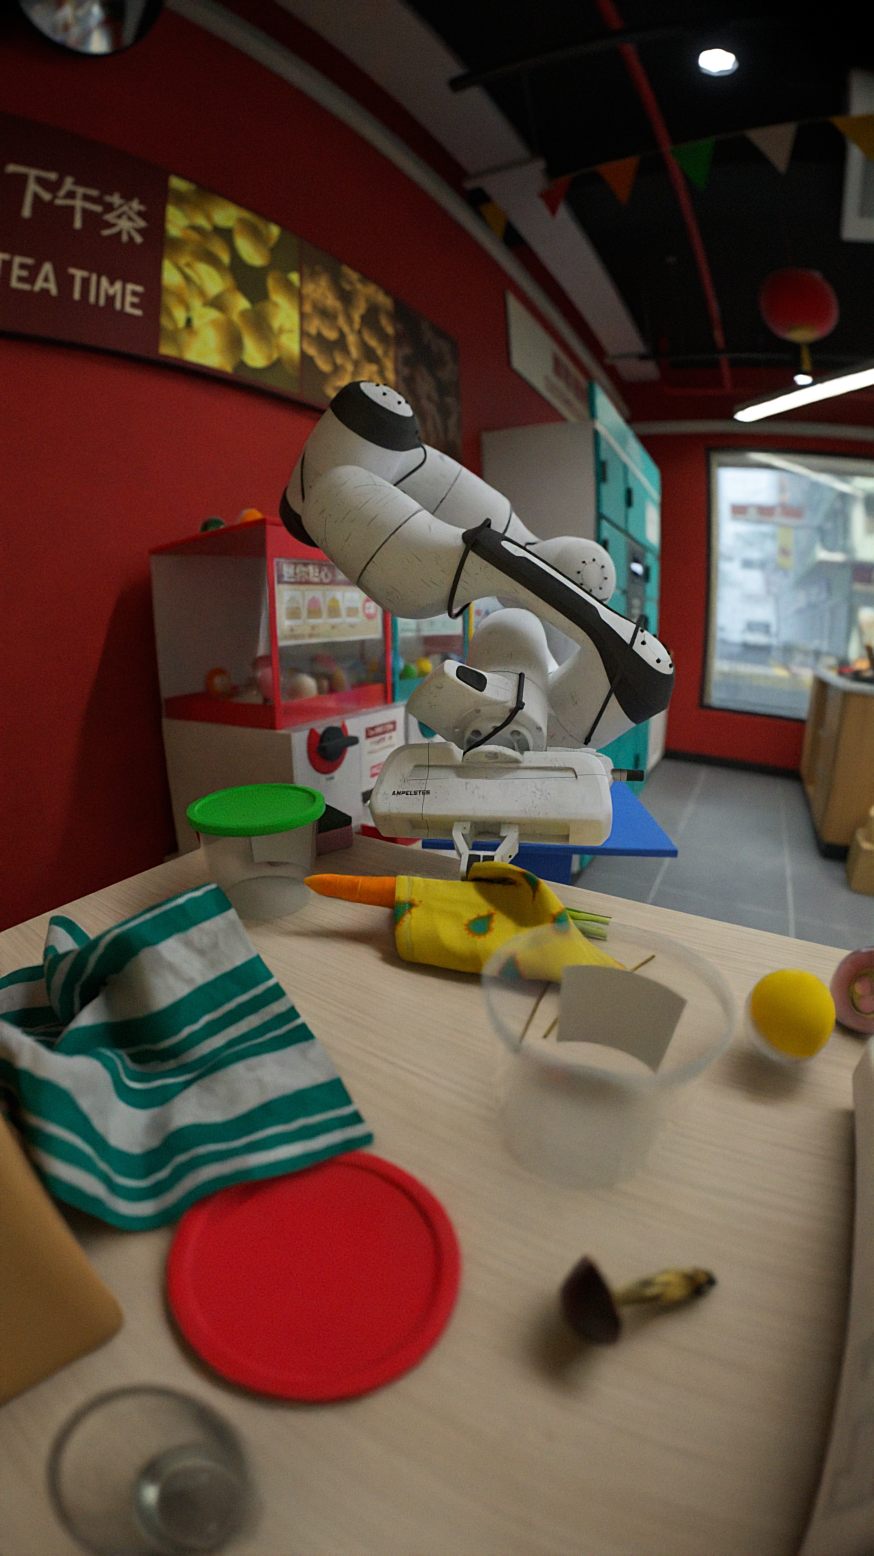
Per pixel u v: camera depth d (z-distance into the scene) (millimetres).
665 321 2676
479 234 1652
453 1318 161
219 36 594
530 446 1885
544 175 1174
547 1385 132
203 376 991
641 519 2430
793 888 2216
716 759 4203
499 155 1090
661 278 2195
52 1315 126
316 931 434
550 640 719
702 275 1645
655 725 4046
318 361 1209
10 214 533
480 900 402
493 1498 97
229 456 1118
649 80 839
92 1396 122
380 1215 202
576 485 1840
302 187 1003
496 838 467
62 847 999
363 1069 294
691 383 3344
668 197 1287
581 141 1231
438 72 742
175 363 912
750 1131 224
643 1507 85
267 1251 185
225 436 1094
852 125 485
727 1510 75
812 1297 137
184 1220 194
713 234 1676
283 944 417
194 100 668
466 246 1651
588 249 1580
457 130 986
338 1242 190
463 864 435
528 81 968
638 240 1887
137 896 492
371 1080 286
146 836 1158
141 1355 141
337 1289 170
